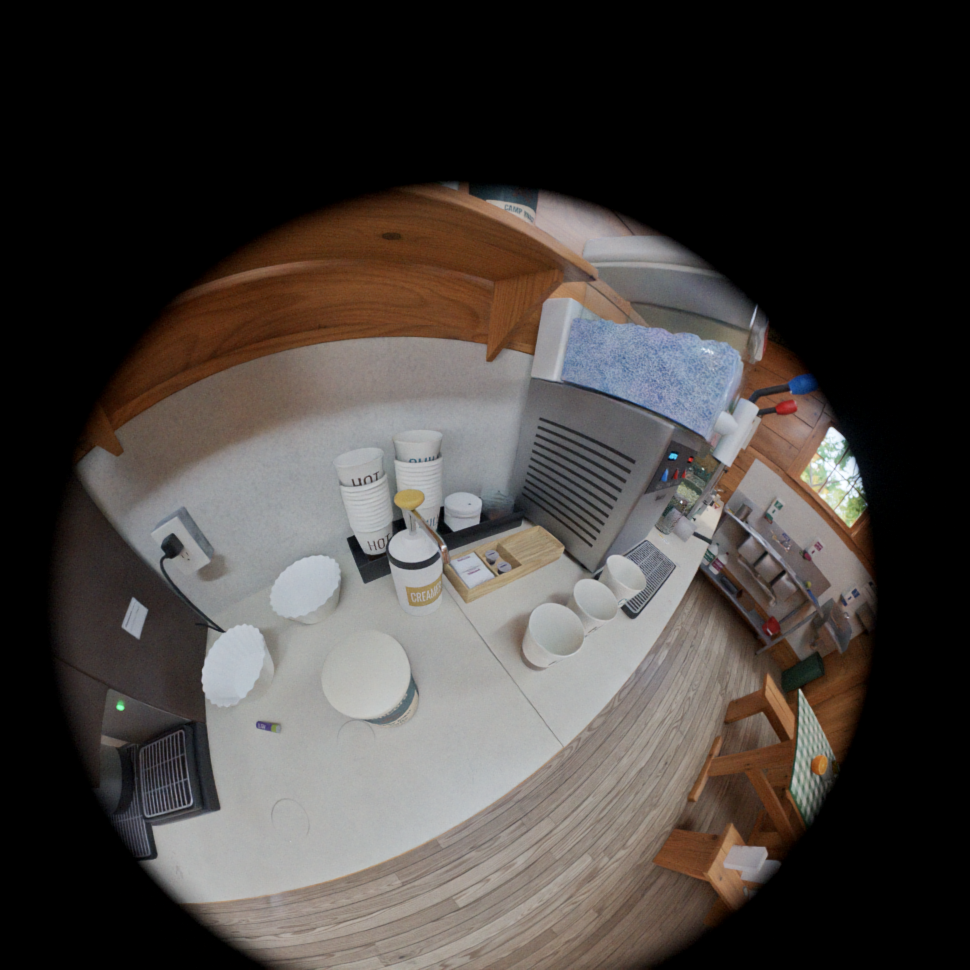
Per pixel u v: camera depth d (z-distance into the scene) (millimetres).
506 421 502
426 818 245
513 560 521
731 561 1688
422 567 344
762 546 1135
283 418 260
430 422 418
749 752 589
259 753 260
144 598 196
